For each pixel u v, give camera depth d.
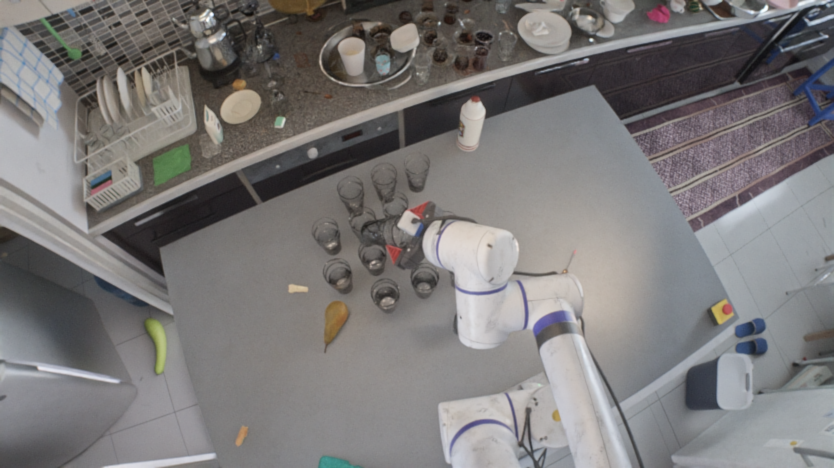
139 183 1.333
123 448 1.813
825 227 2.355
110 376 1.722
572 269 1.453
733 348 2.062
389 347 1.352
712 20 1.754
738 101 2.713
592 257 1.470
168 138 1.416
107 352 1.848
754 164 2.507
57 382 1.330
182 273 1.421
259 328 1.362
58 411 1.400
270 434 1.242
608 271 1.452
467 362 1.339
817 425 1.234
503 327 0.836
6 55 0.958
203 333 1.348
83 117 1.445
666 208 1.547
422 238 0.917
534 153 1.615
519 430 0.993
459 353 1.349
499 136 1.639
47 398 1.310
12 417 1.216
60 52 1.242
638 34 1.661
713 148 2.534
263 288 1.410
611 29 1.630
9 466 1.400
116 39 1.325
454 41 1.590
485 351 1.352
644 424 1.929
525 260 1.462
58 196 1.145
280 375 1.310
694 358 1.343
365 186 1.551
